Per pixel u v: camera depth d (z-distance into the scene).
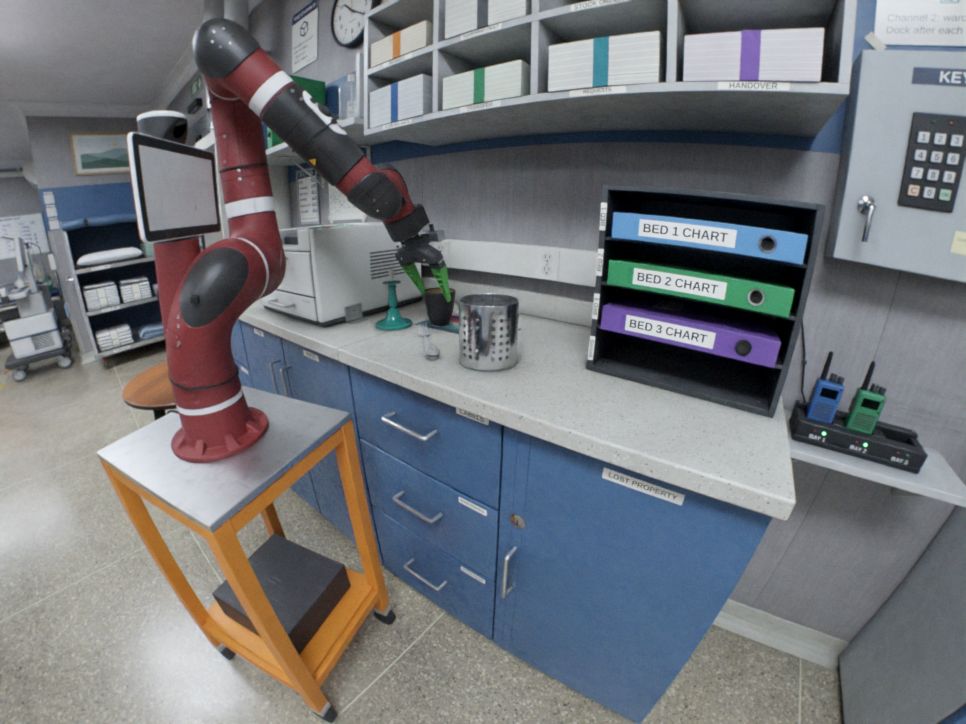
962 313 0.519
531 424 0.598
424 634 1.056
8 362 2.467
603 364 0.768
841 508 0.764
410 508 0.879
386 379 0.789
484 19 0.656
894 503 0.678
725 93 0.489
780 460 0.464
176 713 0.711
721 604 0.505
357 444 1.007
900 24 0.436
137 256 2.949
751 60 0.436
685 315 0.659
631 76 0.551
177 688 0.773
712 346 0.588
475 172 1.133
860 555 0.750
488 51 0.762
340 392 0.976
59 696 0.657
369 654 0.977
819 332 0.717
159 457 0.603
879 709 0.563
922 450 0.528
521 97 0.680
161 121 0.450
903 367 0.617
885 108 0.457
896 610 0.662
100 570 1.070
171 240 0.520
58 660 0.742
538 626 0.798
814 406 0.663
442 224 1.272
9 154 3.132
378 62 0.849
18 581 0.932
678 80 0.534
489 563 0.824
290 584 0.867
